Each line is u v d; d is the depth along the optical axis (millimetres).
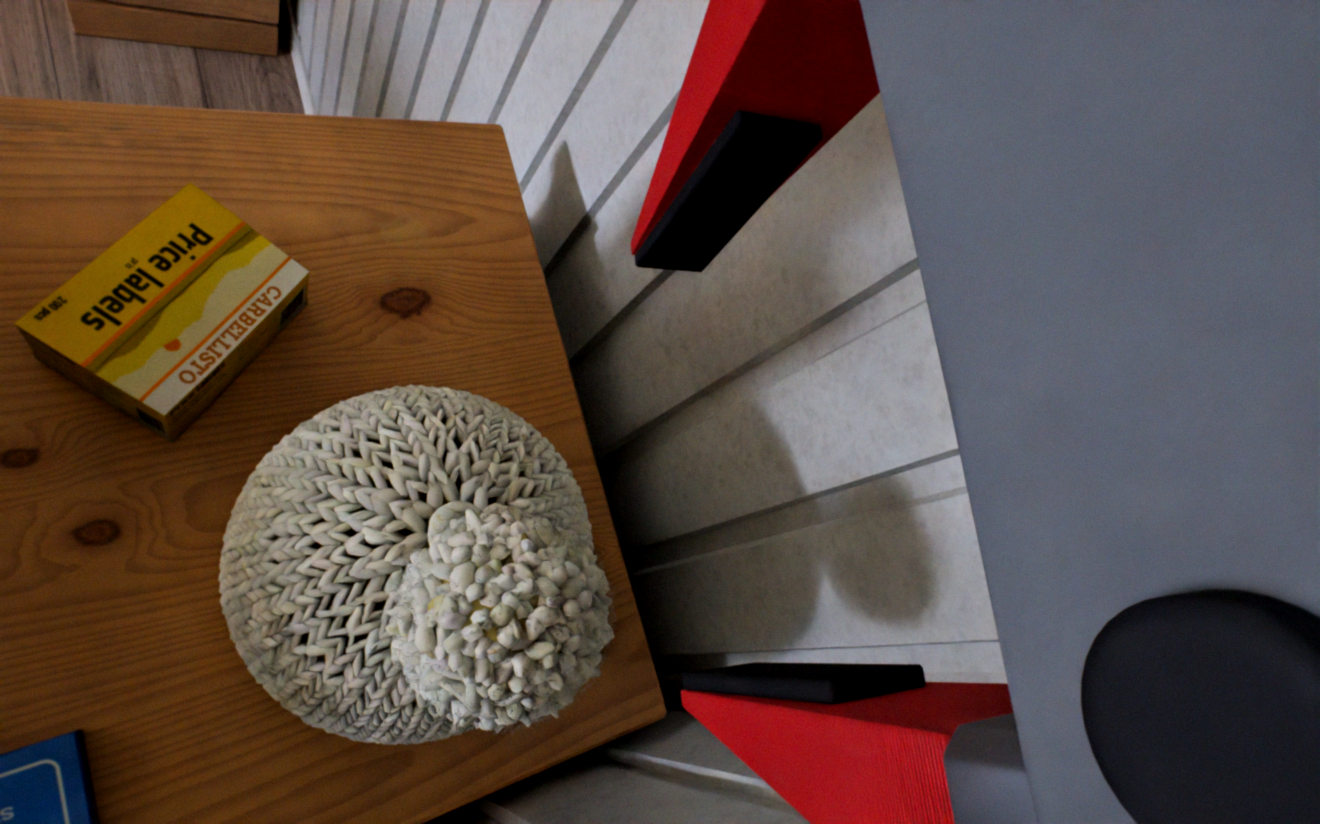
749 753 71
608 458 619
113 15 1241
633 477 574
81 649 347
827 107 78
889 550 367
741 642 488
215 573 381
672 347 498
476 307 494
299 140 466
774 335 411
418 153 504
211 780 357
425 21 794
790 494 423
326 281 450
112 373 346
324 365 436
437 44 775
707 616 518
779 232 394
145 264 364
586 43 525
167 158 425
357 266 462
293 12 1385
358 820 382
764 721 68
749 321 427
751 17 66
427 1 779
